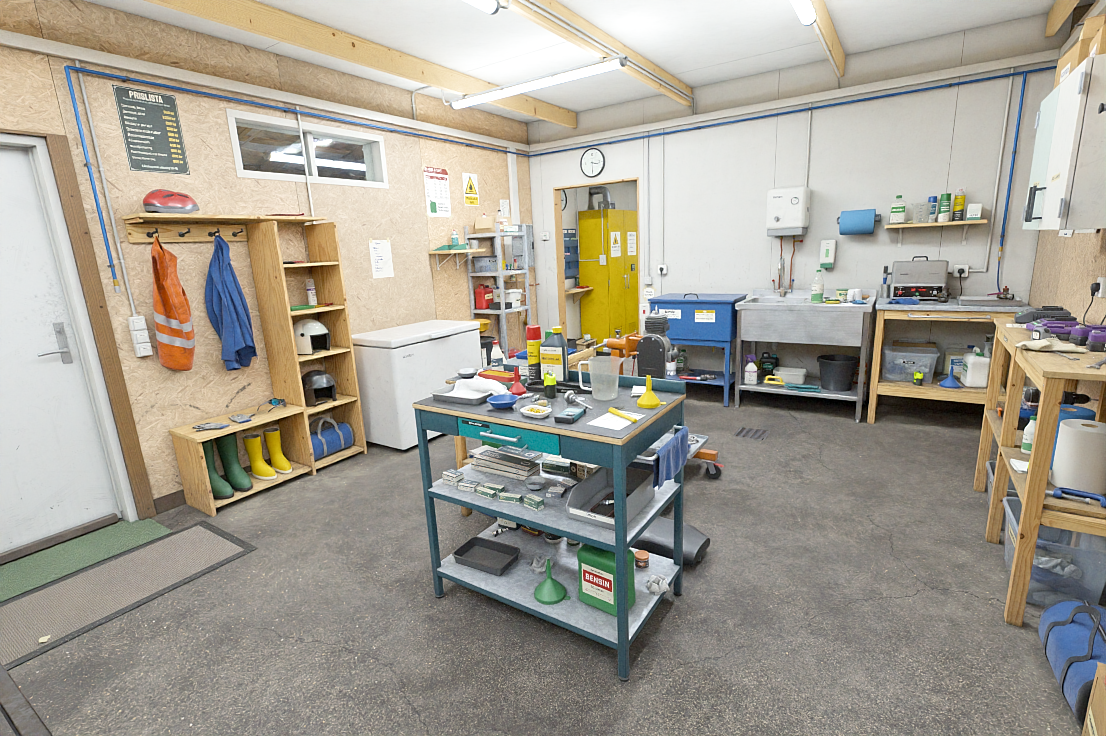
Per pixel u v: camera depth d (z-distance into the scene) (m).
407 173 4.442
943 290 3.752
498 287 5.407
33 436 2.738
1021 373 2.244
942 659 1.789
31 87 2.531
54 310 2.765
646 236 5.258
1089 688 1.473
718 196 4.802
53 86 2.594
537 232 5.953
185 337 3.027
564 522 1.816
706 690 1.713
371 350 3.802
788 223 4.310
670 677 1.772
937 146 3.883
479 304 5.204
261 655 1.964
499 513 1.925
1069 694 1.547
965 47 3.687
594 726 1.605
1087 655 1.555
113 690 1.836
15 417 2.676
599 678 1.782
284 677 1.855
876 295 4.279
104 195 2.793
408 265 4.534
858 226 4.089
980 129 3.735
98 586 2.435
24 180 2.631
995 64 3.594
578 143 5.447
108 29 2.749
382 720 1.663
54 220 2.659
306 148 3.798
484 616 2.113
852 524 2.643
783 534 2.586
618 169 5.270
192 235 3.130
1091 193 1.889
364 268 4.169
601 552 1.884
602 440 1.601
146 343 2.967
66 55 2.595
